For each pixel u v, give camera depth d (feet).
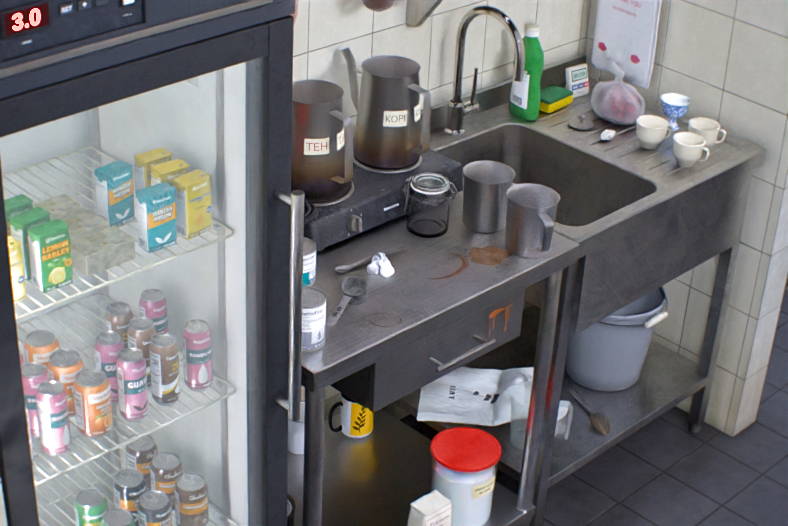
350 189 10.150
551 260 9.969
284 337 8.375
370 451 11.902
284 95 7.587
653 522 12.034
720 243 11.849
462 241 10.107
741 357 12.764
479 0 11.618
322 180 9.932
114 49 6.664
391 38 11.054
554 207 9.811
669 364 13.001
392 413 12.673
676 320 13.203
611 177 11.393
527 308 13.754
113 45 6.635
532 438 10.946
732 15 11.643
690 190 11.074
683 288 13.015
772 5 11.321
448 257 9.899
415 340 9.199
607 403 12.423
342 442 11.993
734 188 11.643
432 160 10.665
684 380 12.781
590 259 10.441
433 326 9.278
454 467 10.728
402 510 11.250
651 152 11.617
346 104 10.995
